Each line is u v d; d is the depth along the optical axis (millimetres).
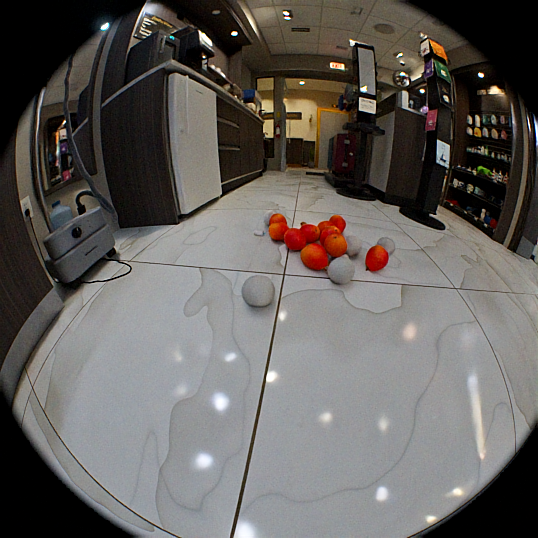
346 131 4709
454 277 470
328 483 115
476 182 1279
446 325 310
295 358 288
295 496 103
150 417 175
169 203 766
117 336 288
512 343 185
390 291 424
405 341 297
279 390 241
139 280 456
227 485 113
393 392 217
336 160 1746
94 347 249
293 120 4780
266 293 350
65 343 224
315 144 5221
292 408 217
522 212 569
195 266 517
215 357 285
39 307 205
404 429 159
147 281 453
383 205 1260
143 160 626
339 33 870
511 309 285
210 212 977
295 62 1879
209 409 208
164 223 840
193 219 888
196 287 438
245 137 1528
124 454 103
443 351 257
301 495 103
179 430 171
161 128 532
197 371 259
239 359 285
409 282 453
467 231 1039
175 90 449
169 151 655
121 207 798
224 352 295
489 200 969
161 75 350
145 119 492
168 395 214
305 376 260
